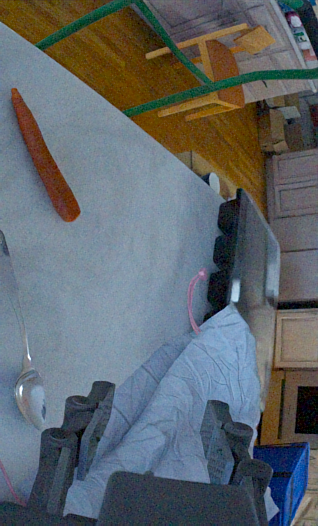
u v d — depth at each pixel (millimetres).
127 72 2220
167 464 515
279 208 4136
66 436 153
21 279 414
